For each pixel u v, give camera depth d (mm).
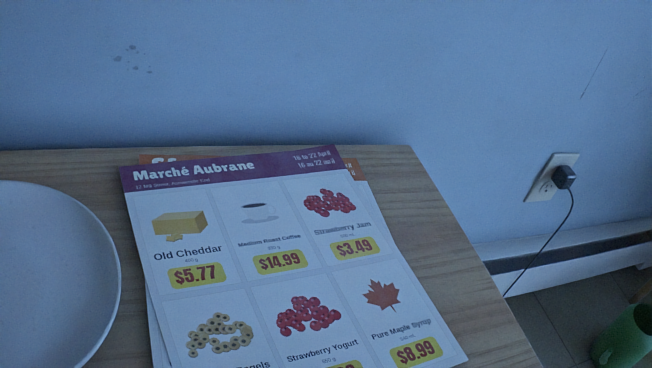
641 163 1001
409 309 475
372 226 546
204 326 411
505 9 617
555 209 995
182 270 446
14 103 499
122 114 557
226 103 593
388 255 520
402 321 463
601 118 838
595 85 772
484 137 771
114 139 576
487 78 690
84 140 563
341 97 638
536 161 858
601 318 1158
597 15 668
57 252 421
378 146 667
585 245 1162
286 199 544
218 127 612
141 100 554
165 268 443
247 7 519
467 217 905
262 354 405
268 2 523
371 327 451
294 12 540
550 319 1122
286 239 504
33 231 429
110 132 568
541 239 1034
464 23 614
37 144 544
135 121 569
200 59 544
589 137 864
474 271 543
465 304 506
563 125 815
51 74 494
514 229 991
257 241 493
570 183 869
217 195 524
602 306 1191
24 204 445
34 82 493
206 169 548
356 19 568
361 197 575
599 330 1127
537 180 894
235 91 586
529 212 966
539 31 658
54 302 385
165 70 539
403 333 453
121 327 397
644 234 1244
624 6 671
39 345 353
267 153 591
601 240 1180
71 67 498
